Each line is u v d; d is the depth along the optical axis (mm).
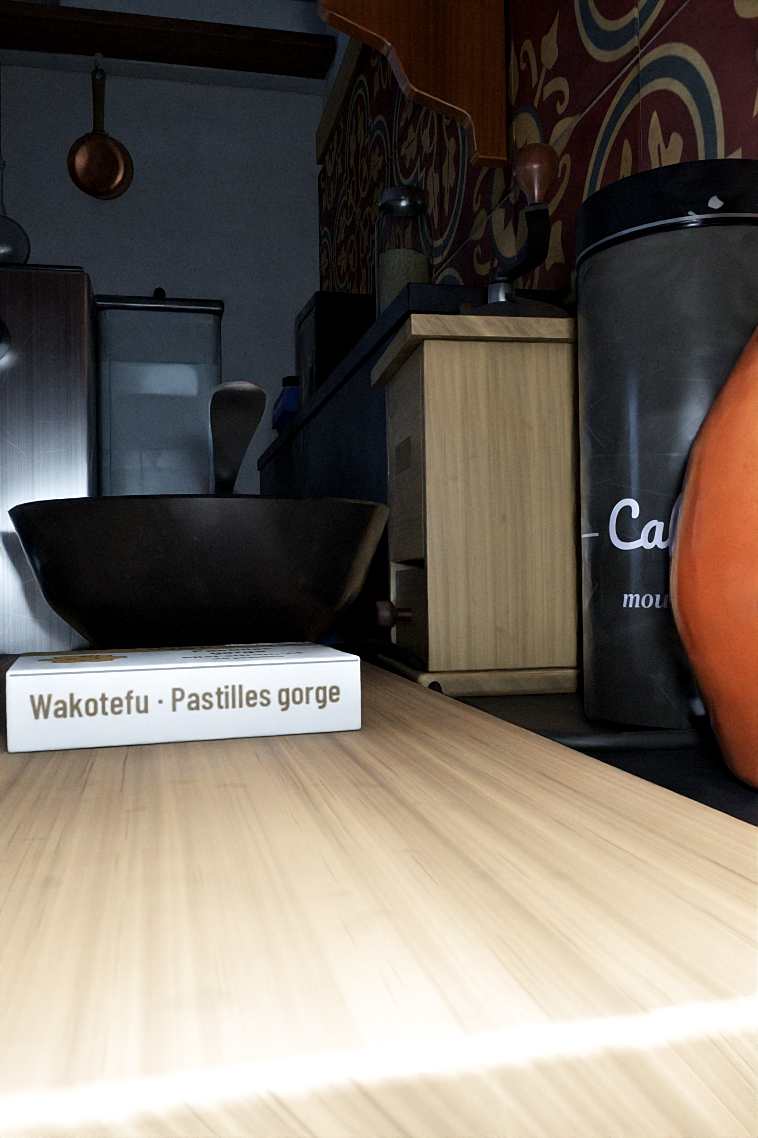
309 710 272
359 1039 94
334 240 1512
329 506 371
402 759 234
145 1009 101
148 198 1595
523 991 104
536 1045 94
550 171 476
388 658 586
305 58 1553
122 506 348
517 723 407
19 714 248
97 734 254
